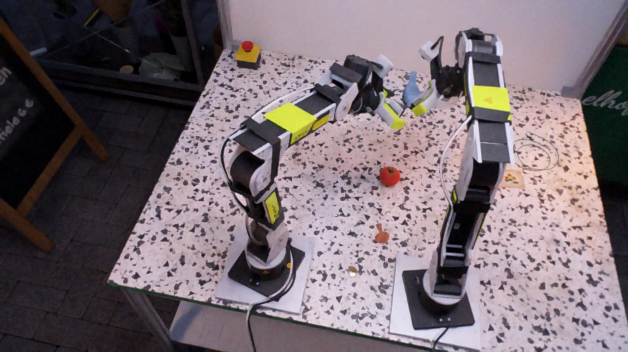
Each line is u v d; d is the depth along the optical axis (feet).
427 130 4.868
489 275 3.886
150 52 8.682
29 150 6.316
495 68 2.980
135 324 6.077
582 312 3.709
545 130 4.895
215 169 4.510
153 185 7.420
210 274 3.848
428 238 4.088
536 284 3.845
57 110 6.735
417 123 4.926
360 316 3.655
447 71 3.444
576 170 4.578
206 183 4.408
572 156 4.685
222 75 5.332
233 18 5.356
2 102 5.924
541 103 5.140
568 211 4.285
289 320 3.663
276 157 2.738
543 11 4.586
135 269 3.865
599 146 6.150
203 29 9.900
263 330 5.301
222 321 5.356
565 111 5.070
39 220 7.001
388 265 3.925
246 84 5.248
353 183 4.436
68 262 6.595
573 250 4.042
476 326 3.578
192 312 5.414
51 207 7.142
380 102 3.513
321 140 4.759
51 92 6.595
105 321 6.095
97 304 6.230
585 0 4.427
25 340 5.947
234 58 5.517
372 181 4.455
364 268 3.904
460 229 3.264
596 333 3.610
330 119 3.134
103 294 6.317
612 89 5.458
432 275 3.416
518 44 4.910
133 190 7.358
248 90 5.189
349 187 4.407
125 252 3.958
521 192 4.406
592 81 5.430
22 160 6.220
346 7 4.966
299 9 5.096
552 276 3.891
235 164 2.740
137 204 7.201
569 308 3.726
